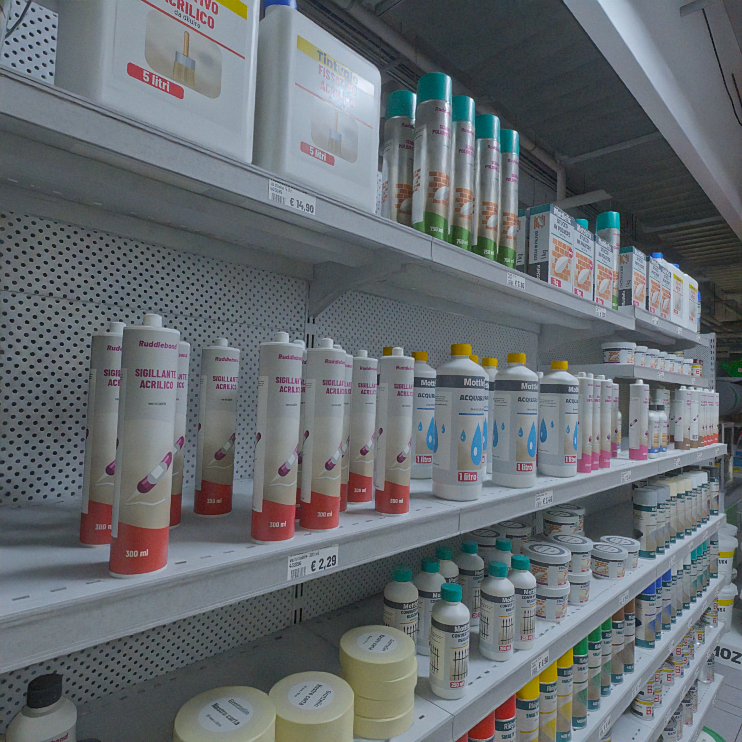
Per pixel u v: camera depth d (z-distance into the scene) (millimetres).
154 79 509
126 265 763
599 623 1120
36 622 362
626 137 2954
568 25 2086
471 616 1003
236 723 542
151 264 823
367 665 676
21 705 668
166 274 806
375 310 1151
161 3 514
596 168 3366
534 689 940
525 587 922
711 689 2006
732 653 3017
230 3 570
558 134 2951
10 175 625
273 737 553
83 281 721
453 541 1367
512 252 1022
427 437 967
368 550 603
